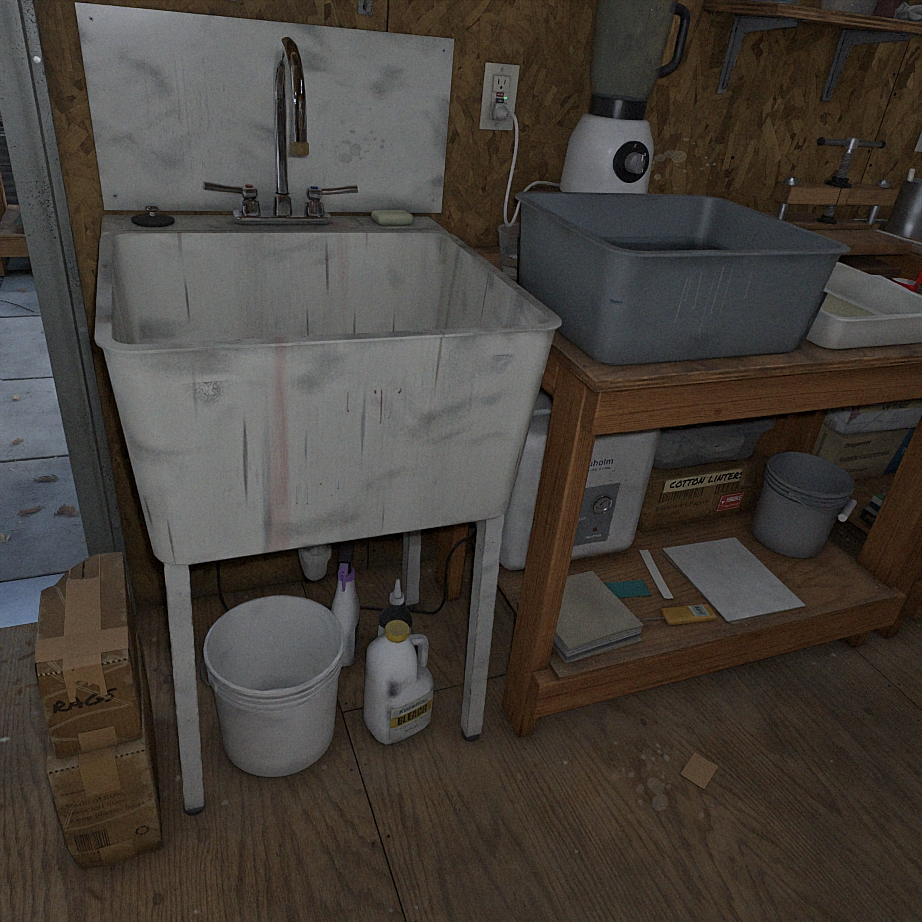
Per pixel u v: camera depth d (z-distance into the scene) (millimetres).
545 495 1286
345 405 980
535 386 1082
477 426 1080
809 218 1744
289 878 1233
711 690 1678
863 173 1864
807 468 1863
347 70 1320
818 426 2028
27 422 2375
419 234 1389
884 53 1709
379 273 1394
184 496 970
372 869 1259
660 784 1456
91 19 1154
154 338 1297
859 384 1291
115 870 1218
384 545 1897
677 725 1584
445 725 1526
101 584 1177
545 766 1466
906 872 1348
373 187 1438
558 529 1258
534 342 1033
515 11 1376
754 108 1658
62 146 1226
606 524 1653
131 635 1153
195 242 1253
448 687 1614
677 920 1236
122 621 1114
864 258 1680
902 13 1506
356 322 1419
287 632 1493
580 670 1418
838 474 1811
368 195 1442
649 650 1482
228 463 966
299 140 1130
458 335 975
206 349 864
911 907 1293
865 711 1669
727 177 1722
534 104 1475
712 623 1568
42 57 1144
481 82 1417
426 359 985
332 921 1183
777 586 1686
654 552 1762
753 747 1554
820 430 2103
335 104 1340
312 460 1010
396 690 1396
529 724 1504
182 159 1296
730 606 1610
